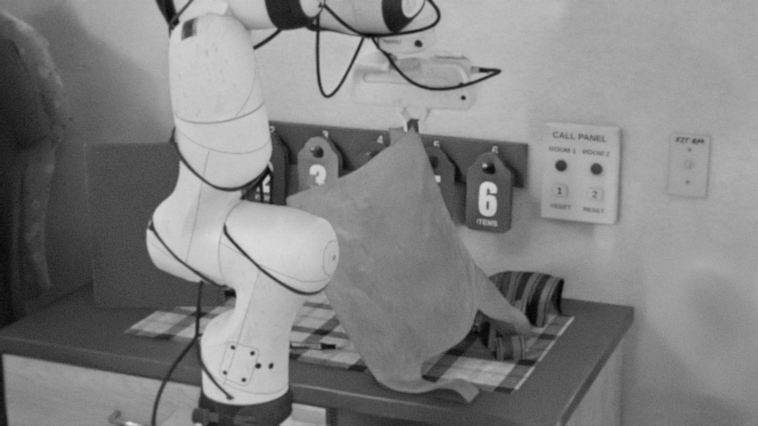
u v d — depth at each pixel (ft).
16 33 9.029
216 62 5.284
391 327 7.428
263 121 5.503
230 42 5.296
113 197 8.477
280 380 5.892
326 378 7.596
